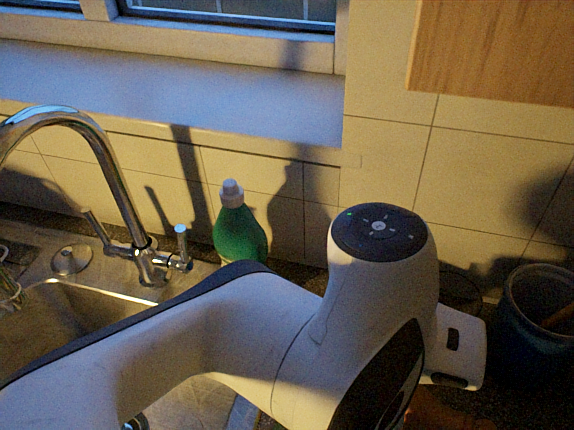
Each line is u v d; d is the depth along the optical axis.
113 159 0.548
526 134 0.474
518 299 0.588
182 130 0.610
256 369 0.312
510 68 0.138
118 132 0.656
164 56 0.752
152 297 0.696
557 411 0.558
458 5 0.130
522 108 0.456
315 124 0.596
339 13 0.619
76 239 0.787
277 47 0.681
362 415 0.282
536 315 0.601
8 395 0.196
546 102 0.142
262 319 0.323
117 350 0.254
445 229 0.601
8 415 0.176
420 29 0.137
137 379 0.267
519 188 0.523
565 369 0.595
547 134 0.467
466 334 0.407
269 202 0.662
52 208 0.843
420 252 0.304
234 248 0.590
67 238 0.790
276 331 0.314
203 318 0.323
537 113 0.455
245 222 0.567
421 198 0.575
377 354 0.294
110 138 0.664
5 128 0.401
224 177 0.652
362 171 0.572
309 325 0.308
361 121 0.520
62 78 0.711
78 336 0.823
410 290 0.309
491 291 0.660
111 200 0.773
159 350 0.281
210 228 0.749
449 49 0.139
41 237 0.795
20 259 0.763
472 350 0.398
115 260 0.751
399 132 0.516
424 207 0.584
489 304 0.669
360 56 0.466
